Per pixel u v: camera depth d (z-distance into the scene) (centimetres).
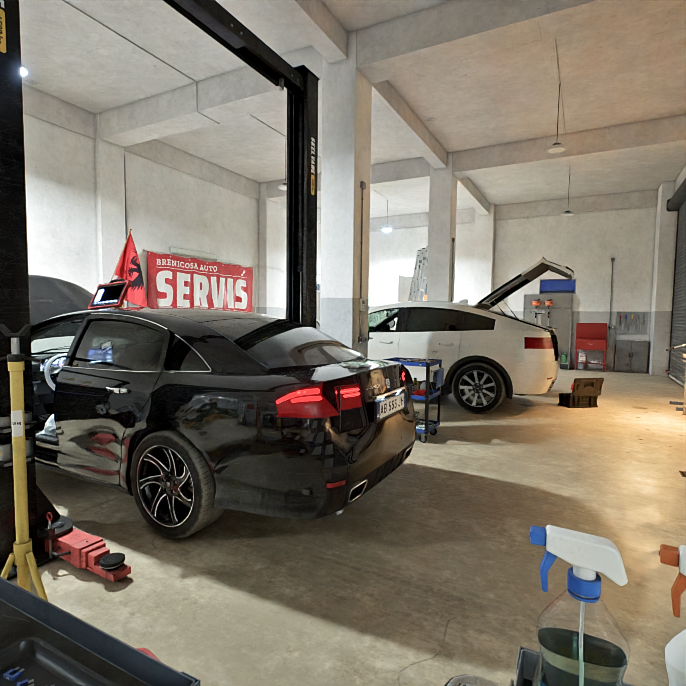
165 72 636.2
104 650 66.3
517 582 238.0
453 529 297.0
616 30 532.2
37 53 593.5
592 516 319.1
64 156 731.7
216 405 258.3
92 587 229.2
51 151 713.8
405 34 511.0
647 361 1205.9
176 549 267.4
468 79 645.2
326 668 178.3
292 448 244.4
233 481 260.1
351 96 544.7
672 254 1108.8
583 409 700.3
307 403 244.7
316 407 250.1
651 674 177.2
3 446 233.3
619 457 457.3
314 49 566.7
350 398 267.6
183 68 625.3
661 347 1129.4
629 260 1212.8
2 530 242.3
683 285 998.3
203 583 233.8
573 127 801.9
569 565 255.1
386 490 362.6
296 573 243.9
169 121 699.1
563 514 321.8
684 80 640.9
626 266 1216.7
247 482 257.2
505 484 378.9
